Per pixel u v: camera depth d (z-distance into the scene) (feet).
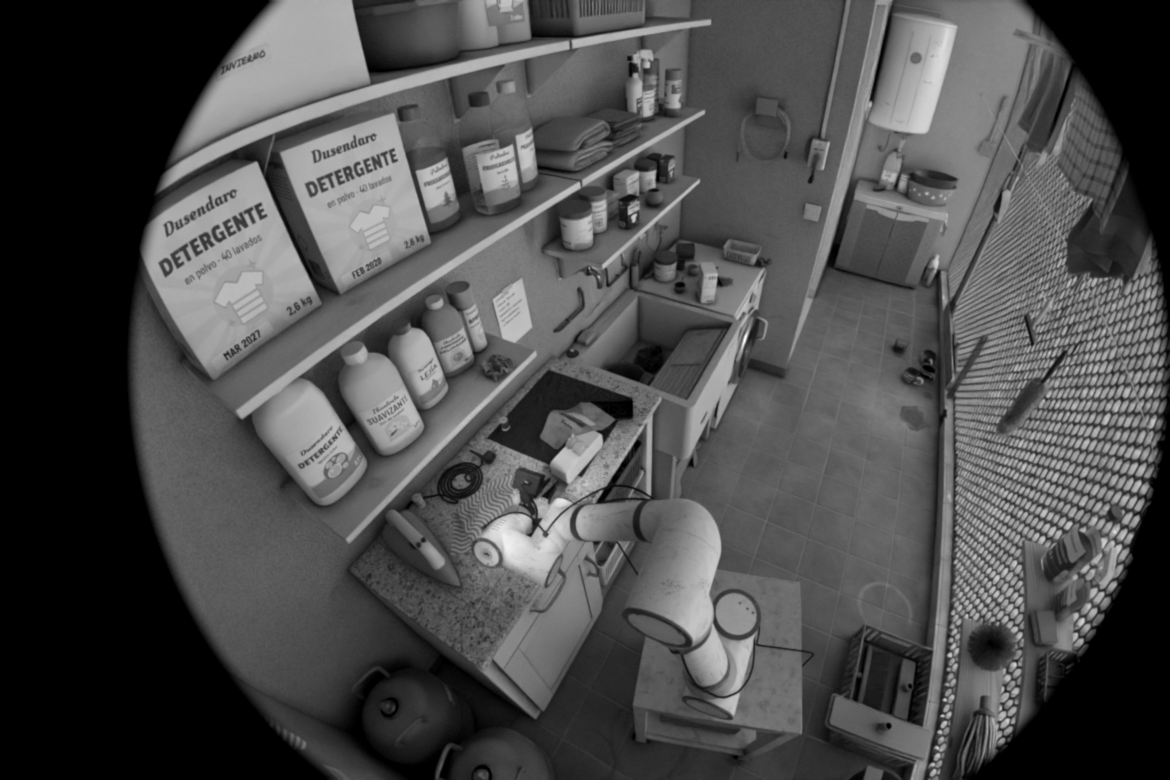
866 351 10.711
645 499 3.017
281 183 2.237
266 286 2.234
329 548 3.600
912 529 7.291
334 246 2.514
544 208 3.669
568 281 5.852
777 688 3.466
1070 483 4.237
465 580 3.819
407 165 2.751
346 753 3.422
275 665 3.254
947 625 5.838
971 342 9.054
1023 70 9.224
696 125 7.570
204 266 1.899
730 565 6.902
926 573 6.715
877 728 4.675
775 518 7.495
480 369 3.994
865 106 9.385
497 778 3.660
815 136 6.831
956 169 11.376
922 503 7.655
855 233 12.520
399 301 2.673
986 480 6.368
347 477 2.997
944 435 8.424
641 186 6.239
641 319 7.644
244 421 2.687
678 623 2.069
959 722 3.755
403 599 3.665
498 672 3.873
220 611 2.709
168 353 2.135
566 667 5.570
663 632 2.181
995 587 5.073
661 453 6.510
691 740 4.637
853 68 6.019
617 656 5.929
